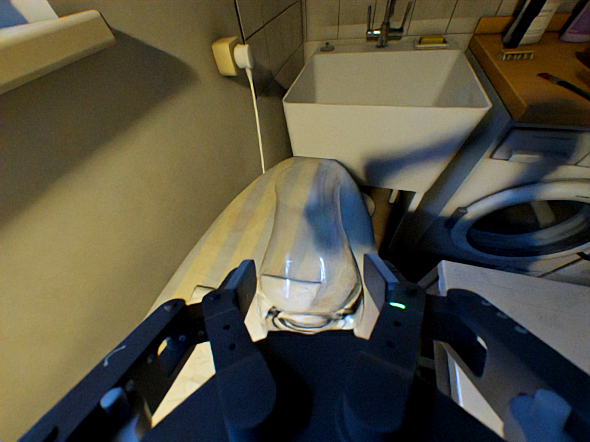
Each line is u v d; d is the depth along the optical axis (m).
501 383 0.060
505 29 0.782
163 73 0.353
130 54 0.299
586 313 0.228
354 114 0.642
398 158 0.725
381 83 0.948
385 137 0.675
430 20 0.834
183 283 0.340
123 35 0.286
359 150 0.743
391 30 0.841
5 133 0.203
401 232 1.073
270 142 0.838
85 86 0.257
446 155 0.667
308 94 0.949
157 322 0.082
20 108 0.210
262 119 0.736
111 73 0.281
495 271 0.267
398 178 0.797
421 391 0.050
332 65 0.951
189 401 0.053
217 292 0.096
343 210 0.392
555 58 0.622
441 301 0.086
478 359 0.075
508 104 0.552
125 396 0.057
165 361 0.087
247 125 0.646
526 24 0.614
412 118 0.603
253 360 0.053
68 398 0.055
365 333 0.270
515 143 0.589
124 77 0.297
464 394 0.201
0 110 0.198
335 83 1.002
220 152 0.541
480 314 0.071
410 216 0.964
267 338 0.071
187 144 0.431
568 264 0.913
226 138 0.555
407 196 1.374
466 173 0.704
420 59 0.846
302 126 0.727
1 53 0.174
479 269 0.271
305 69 0.861
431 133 0.623
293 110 0.687
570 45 0.666
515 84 0.554
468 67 0.695
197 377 0.257
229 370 0.051
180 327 0.089
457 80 0.759
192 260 0.366
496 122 0.590
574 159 0.576
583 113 0.465
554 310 0.234
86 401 0.054
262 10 0.614
